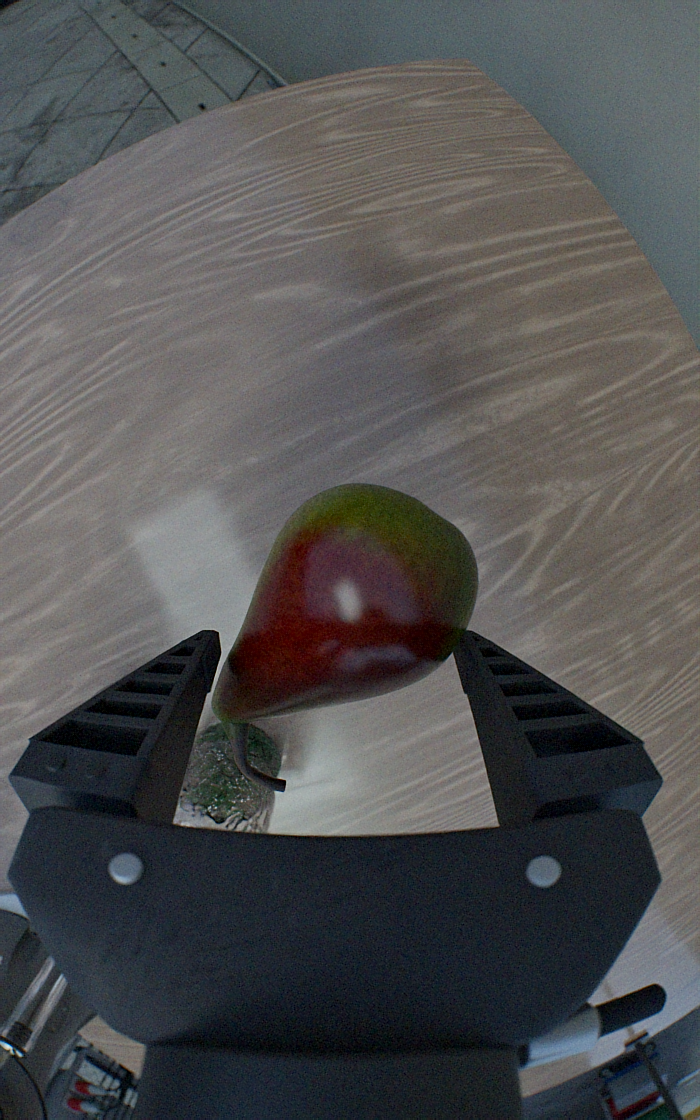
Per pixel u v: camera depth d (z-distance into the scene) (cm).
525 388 39.6
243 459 40.5
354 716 41.8
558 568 40.6
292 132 38.0
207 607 41.4
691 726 41.4
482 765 41.9
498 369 39.6
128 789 8.3
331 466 40.4
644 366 39.1
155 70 103.6
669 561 40.3
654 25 13.2
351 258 39.1
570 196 37.9
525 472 40.1
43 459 40.8
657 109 24.7
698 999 45.7
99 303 39.7
